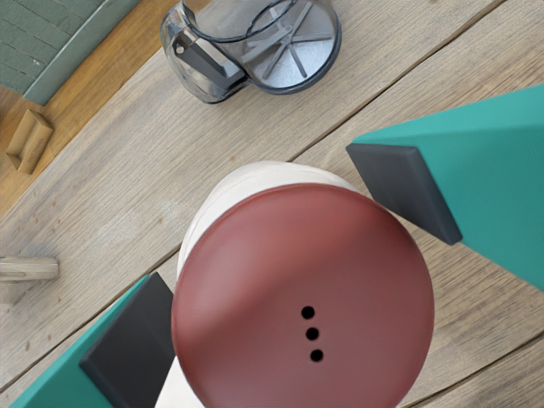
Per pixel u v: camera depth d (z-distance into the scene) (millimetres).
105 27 1557
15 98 1850
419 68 238
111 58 1559
